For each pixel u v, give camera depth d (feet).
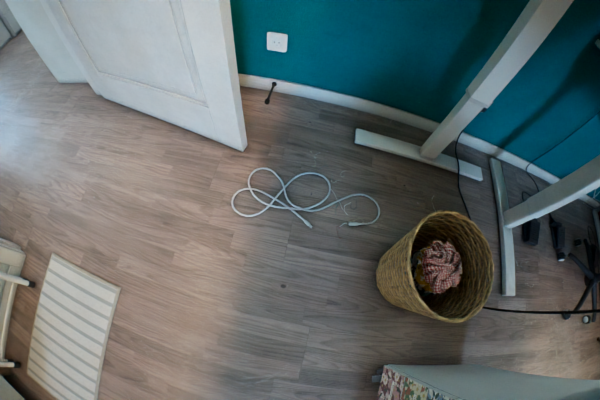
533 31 1.171
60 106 3.326
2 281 1.801
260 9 2.401
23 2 1.659
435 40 2.226
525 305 2.502
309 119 3.419
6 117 3.201
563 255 2.695
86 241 2.466
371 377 2.156
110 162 2.926
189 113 2.774
